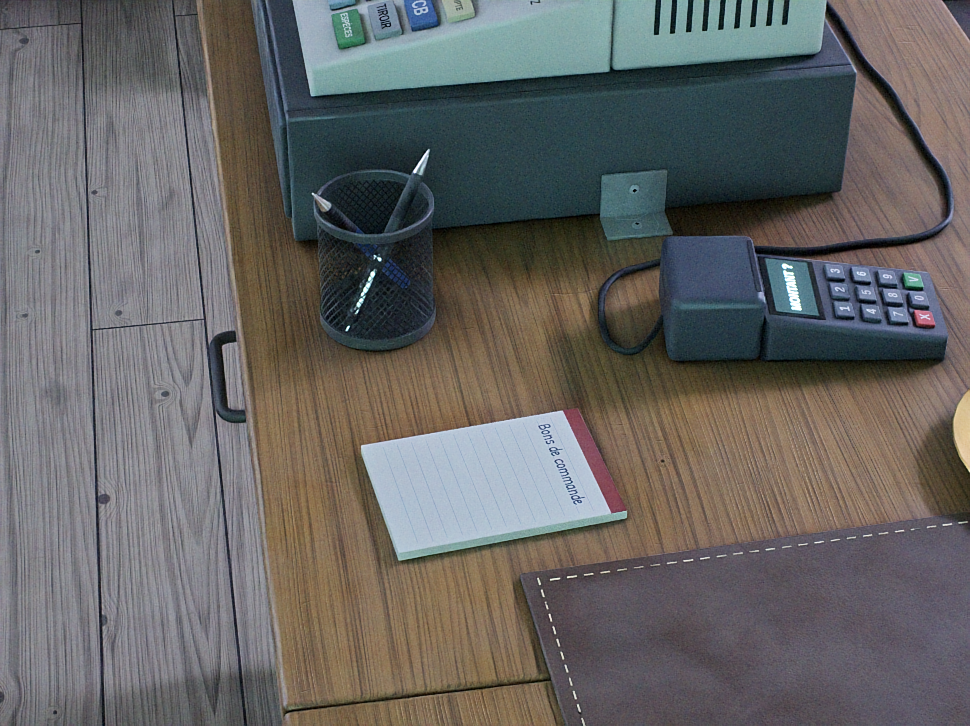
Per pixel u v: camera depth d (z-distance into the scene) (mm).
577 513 1325
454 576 1290
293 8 1619
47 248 3144
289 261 1547
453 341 1473
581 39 1522
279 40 1581
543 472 1355
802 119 1566
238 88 1738
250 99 1725
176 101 3471
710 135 1562
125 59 3577
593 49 1529
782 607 1265
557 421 1395
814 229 1582
